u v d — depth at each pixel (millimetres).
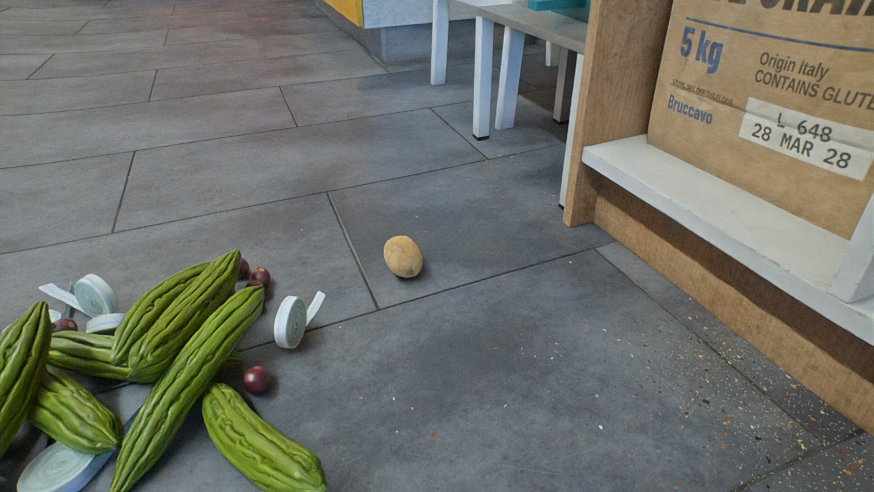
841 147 440
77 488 386
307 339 519
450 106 1137
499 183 813
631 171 578
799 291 413
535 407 445
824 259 431
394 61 1472
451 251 650
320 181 824
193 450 415
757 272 445
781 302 467
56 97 1198
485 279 600
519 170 852
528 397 454
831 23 429
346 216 729
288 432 427
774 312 476
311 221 718
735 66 508
